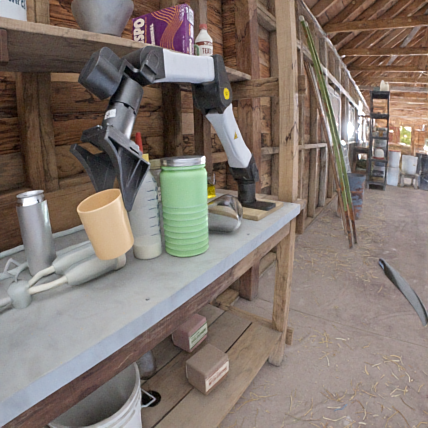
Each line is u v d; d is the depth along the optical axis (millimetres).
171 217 553
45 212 475
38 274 440
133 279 486
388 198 4311
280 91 902
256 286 1772
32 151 647
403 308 1461
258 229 720
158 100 1117
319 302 1660
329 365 1151
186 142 1307
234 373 932
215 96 635
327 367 1142
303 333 1398
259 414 951
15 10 406
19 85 606
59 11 687
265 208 830
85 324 357
